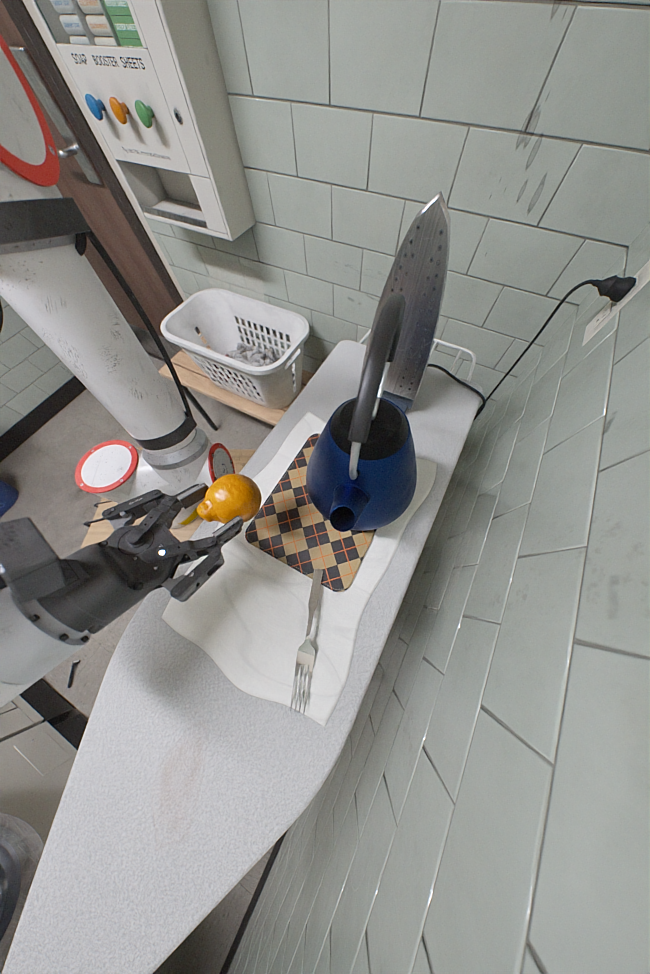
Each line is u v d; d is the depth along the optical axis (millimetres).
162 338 1553
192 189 717
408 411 497
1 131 168
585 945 129
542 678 223
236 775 292
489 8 337
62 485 1425
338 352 564
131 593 216
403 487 296
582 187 423
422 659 467
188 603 365
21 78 183
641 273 370
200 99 490
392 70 412
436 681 386
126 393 309
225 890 258
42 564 147
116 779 292
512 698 243
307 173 575
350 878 355
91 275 247
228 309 994
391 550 391
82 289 239
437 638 450
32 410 1517
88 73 511
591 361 391
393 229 589
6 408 1417
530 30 337
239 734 307
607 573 212
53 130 767
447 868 223
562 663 212
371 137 486
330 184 575
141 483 438
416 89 417
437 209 247
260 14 423
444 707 337
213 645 344
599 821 146
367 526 335
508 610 307
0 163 169
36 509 1370
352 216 605
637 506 214
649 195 400
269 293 903
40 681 1043
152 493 274
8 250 197
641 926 116
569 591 239
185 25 427
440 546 684
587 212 442
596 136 379
